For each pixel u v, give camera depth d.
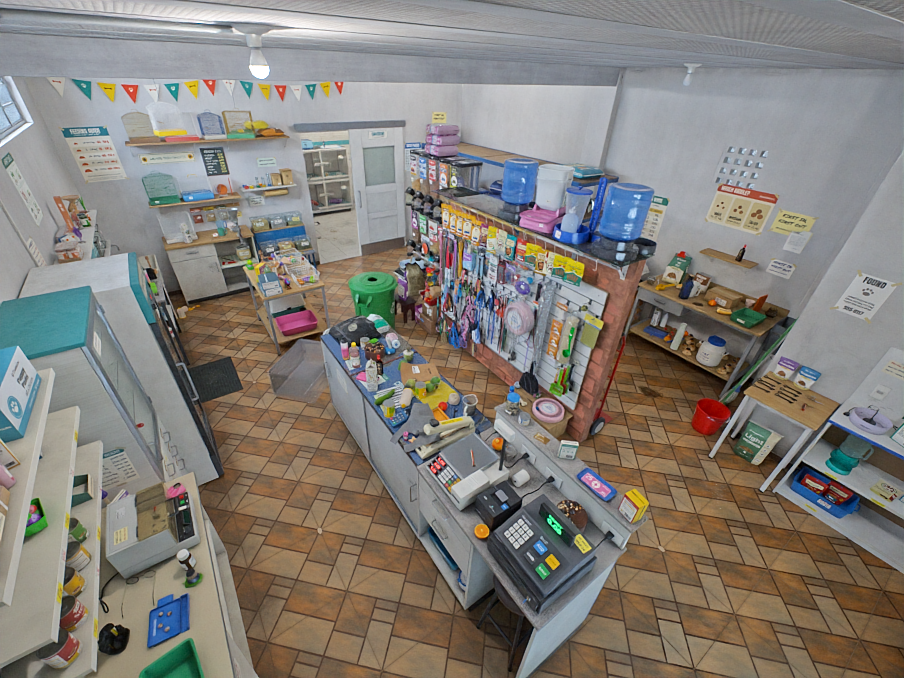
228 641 1.644
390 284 4.759
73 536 1.443
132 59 2.345
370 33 1.488
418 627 2.449
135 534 1.772
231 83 5.112
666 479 3.405
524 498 2.182
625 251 2.602
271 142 5.696
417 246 5.514
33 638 1.048
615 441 3.748
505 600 1.990
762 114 3.747
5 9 1.029
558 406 3.739
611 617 2.521
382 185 6.916
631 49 1.875
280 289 4.378
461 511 2.107
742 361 4.006
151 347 2.499
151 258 5.014
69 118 4.467
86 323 1.829
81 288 2.099
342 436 3.713
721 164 4.139
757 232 4.053
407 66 3.242
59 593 1.151
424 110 6.751
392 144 6.669
